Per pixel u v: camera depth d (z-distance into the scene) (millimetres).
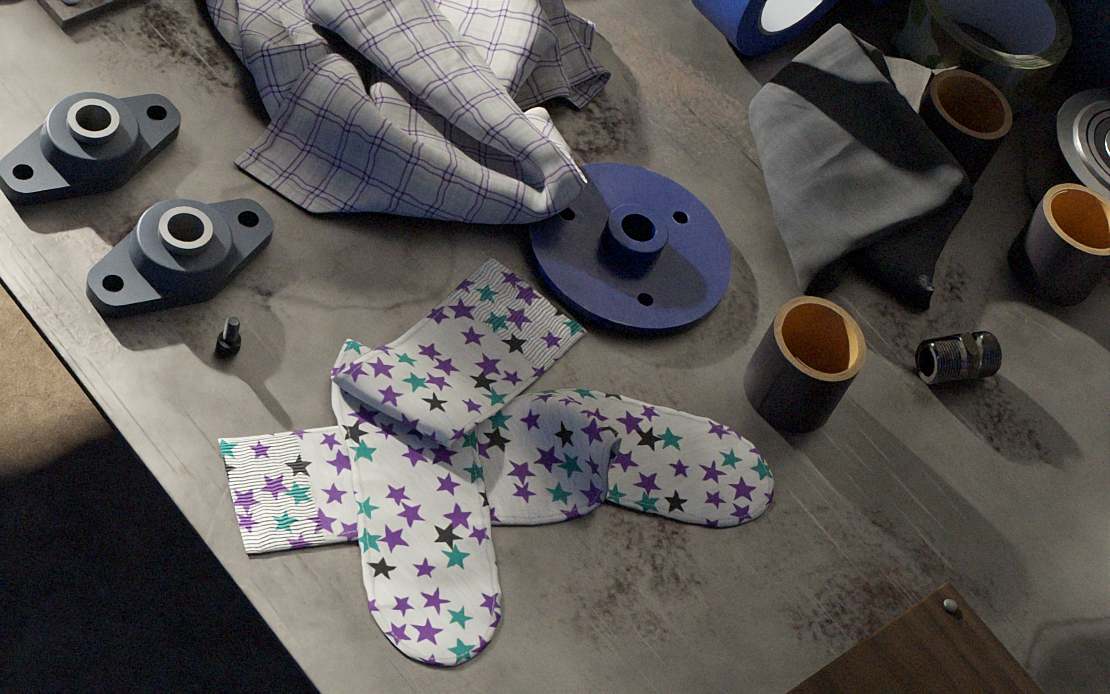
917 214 1155
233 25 1200
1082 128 1170
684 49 1235
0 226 1123
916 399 1120
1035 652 1046
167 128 1153
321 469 1061
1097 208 1147
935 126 1170
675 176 1183
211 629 1906
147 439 1064
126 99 1161
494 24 1190
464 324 1113
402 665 1013
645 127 1200
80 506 1958
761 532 1068
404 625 1021
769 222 1173
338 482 1058
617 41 1233
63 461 1980
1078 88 1252
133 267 1103
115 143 1126
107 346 1090
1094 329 1158
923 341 1116
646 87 1216
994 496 1093
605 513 1065
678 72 1225
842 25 1261
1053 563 1075
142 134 1149
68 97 1140
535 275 1137
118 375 1082
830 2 1233
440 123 1161
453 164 1126
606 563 1051
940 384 1126
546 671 1018
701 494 1073
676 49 1234
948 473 1097
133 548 1940
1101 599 1066
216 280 1099
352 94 1141
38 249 1118
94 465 1981
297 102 1162
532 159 1127
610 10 1246
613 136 1194
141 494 1969
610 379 1107
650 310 1120
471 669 1015
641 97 1211
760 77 1230
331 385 1090
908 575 1063
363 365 1077
